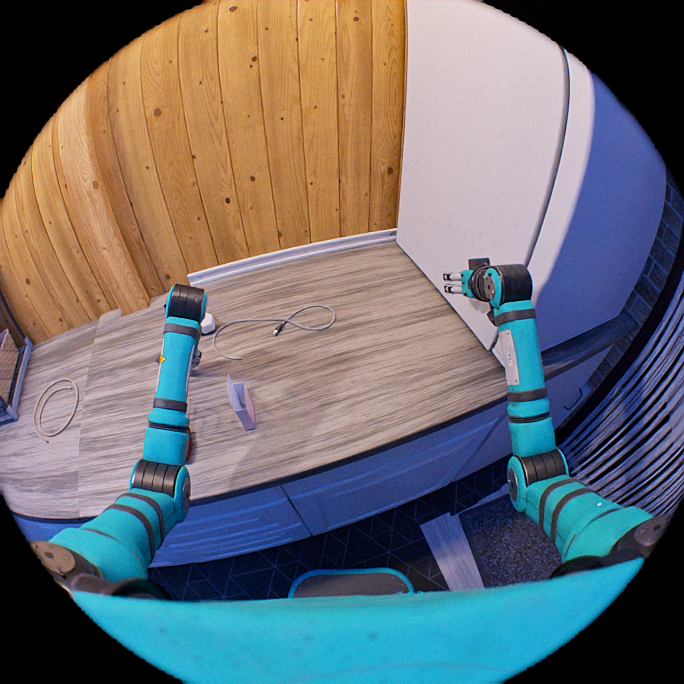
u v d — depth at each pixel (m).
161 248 0.846
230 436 0.638
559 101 0.323
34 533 0.569
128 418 0.656
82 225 0.644
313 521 1.008
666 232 0.592
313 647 0.076
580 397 1.097
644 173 0.386
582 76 0.231
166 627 0.074
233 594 1.090
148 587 0.154
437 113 0.629
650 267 0.722
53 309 0.796
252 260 0.980
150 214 0.761
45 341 0.842
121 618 0.070
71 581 0.104
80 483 0.535
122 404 0.681
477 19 0.333
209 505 0.645
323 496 0.826
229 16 0.423
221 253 0.938
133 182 0.675
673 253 0.590
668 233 0.582
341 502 0.931
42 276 0.702
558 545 0.270
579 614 0.066
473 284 0.559
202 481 0.572
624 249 0.554
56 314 0.813
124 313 0.890
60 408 0.672
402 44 0.615
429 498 1.390
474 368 0.743
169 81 0.518
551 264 0.496
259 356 0.776
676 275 0.610
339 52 0.605
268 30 0.502
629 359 0.918
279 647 0.075
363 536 1.286
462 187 0.660
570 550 0.208
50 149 0.453
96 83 0.389
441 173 0.713
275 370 0.749
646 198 0.447
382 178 0.935
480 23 0.338
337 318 0.856
